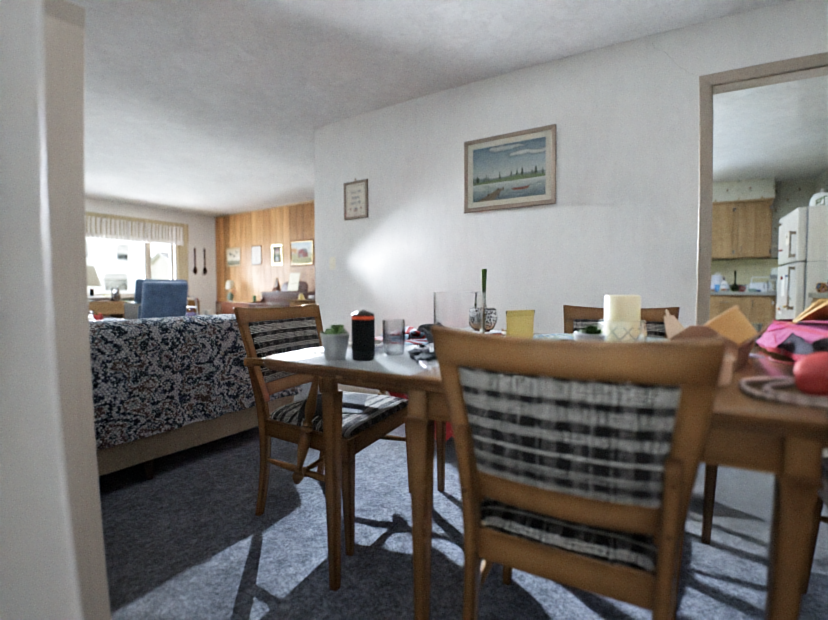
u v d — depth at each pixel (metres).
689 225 2.277
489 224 2.915
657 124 2.334
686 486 0.656
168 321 2.033
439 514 1.712
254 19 2.202
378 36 2.379
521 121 2.757
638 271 2.428
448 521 1.658
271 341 1.741
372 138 3.424
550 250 2.698
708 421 0.614
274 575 1.328
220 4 2.071
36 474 0.439
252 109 3.344
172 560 1.390
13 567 0.421
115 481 1.971
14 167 0.415
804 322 1.075
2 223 0.409
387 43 2.451
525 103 2.736
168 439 2.021
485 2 2.083
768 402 0.663
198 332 2.125
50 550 0.450
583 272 2.595
